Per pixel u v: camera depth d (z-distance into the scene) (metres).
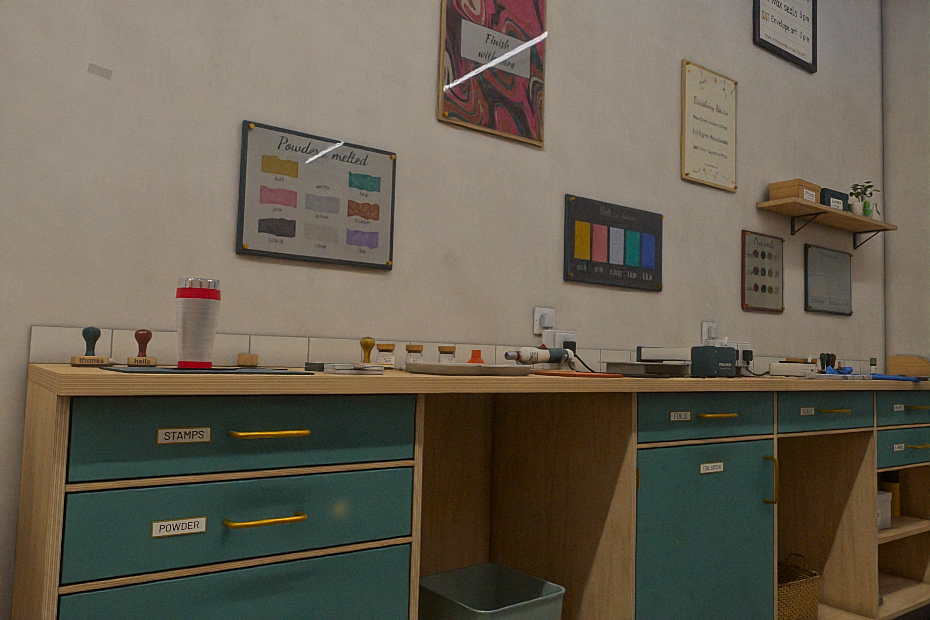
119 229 1.532
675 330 2.616
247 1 1.717
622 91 2.496
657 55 2.617
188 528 1.071
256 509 1.133
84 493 0.994
